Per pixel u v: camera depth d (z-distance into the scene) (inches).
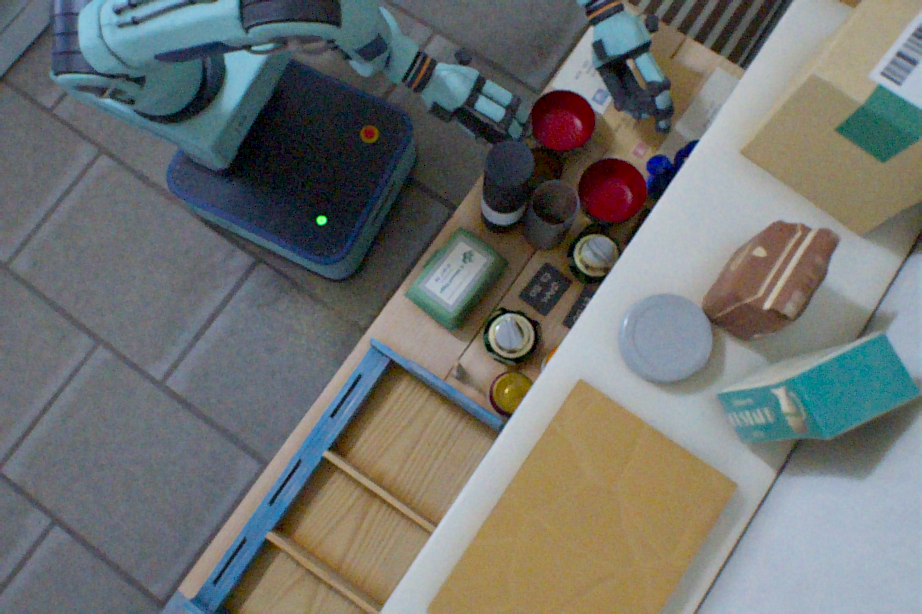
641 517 23.22
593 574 22.91
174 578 73.76
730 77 50.45
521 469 23.60
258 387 77.72
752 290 21.69
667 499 23.31
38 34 86.92
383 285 79.76
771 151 25.05
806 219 25.77
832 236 21.33
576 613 22.68
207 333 79.16
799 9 27.57
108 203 82.74
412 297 45.71
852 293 25.15
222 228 77.97
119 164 83.90
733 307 22.69
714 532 23.59
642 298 25.33
